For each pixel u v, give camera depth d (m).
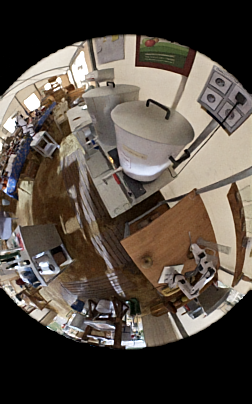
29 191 1.359
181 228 0.433
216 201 0.439
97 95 0.250
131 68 0.231
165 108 0.177
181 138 0.202
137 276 1.027
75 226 1.225
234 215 0.161
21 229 0.447
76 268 1.033
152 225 0.442
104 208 1.297
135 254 0.405
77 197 1.334
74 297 0.775
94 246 1.159
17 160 0.764
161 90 0.307
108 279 1.006
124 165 0.456
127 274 1.040
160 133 0.200
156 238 0.425
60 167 1.471
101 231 1.218
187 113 0.316
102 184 0.975
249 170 0.093
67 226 1.219
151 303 0.792
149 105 0.234
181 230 0.430
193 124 0.338
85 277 0.992
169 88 0.253
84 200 1.323
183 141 0.201
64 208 1.288
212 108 0.113
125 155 0.352
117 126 0.233
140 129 0.204
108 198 0.940
